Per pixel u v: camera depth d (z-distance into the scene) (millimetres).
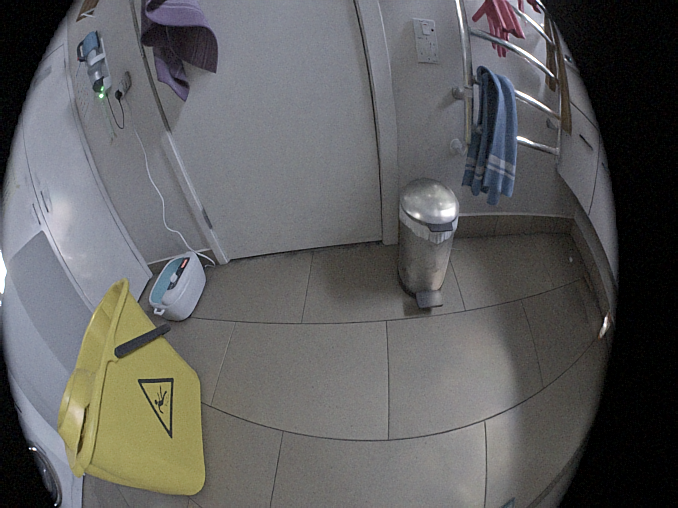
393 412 446
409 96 464
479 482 226
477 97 373
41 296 206
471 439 309
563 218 361
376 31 365
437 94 429
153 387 396
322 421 491
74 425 119
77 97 381
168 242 1069
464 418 352
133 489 364
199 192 820
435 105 452
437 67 377
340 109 547
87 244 736
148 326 463
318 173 695
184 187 793
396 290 666
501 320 440
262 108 578
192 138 661
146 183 814
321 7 357
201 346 765
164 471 296
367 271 755
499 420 288
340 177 688
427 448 355
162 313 814
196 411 550
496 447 252
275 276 886
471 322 492
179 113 593
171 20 283
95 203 785
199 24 332
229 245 993
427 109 469
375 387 504
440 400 412
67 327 357
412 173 612
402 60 404
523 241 539
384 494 327
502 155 328
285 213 823
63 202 494
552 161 291
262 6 364
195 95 551
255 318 778
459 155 516
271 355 661
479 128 361
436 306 535
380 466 374
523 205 493
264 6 364
